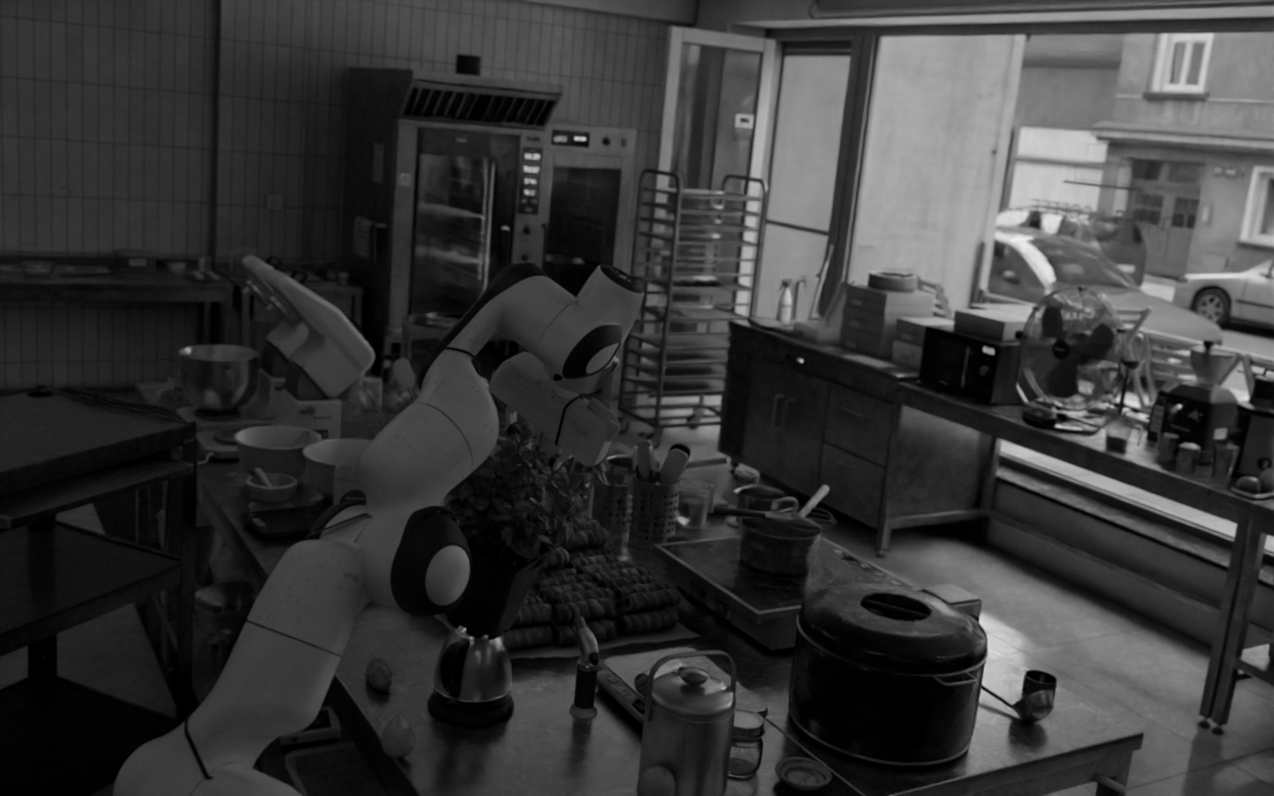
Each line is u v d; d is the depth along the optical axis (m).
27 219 6.624
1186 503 4.457
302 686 1.308
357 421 4.206
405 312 6.771
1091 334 5.028
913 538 6.233
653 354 7.618
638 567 2.854
